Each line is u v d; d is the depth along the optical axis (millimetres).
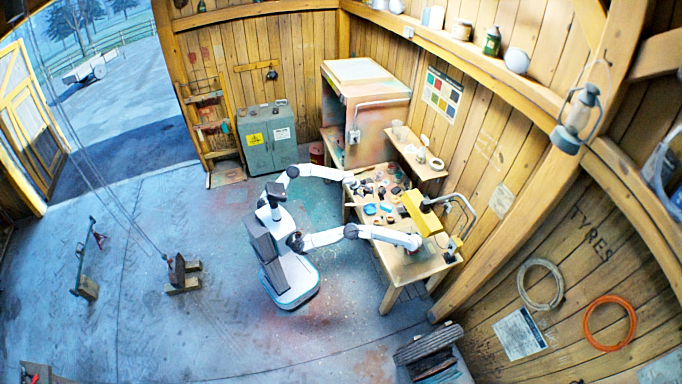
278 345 2157
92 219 2597
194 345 2066
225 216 3189
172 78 2643
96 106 5874
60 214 3014
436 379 1621
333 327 2302
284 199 1590
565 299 991
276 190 1592
